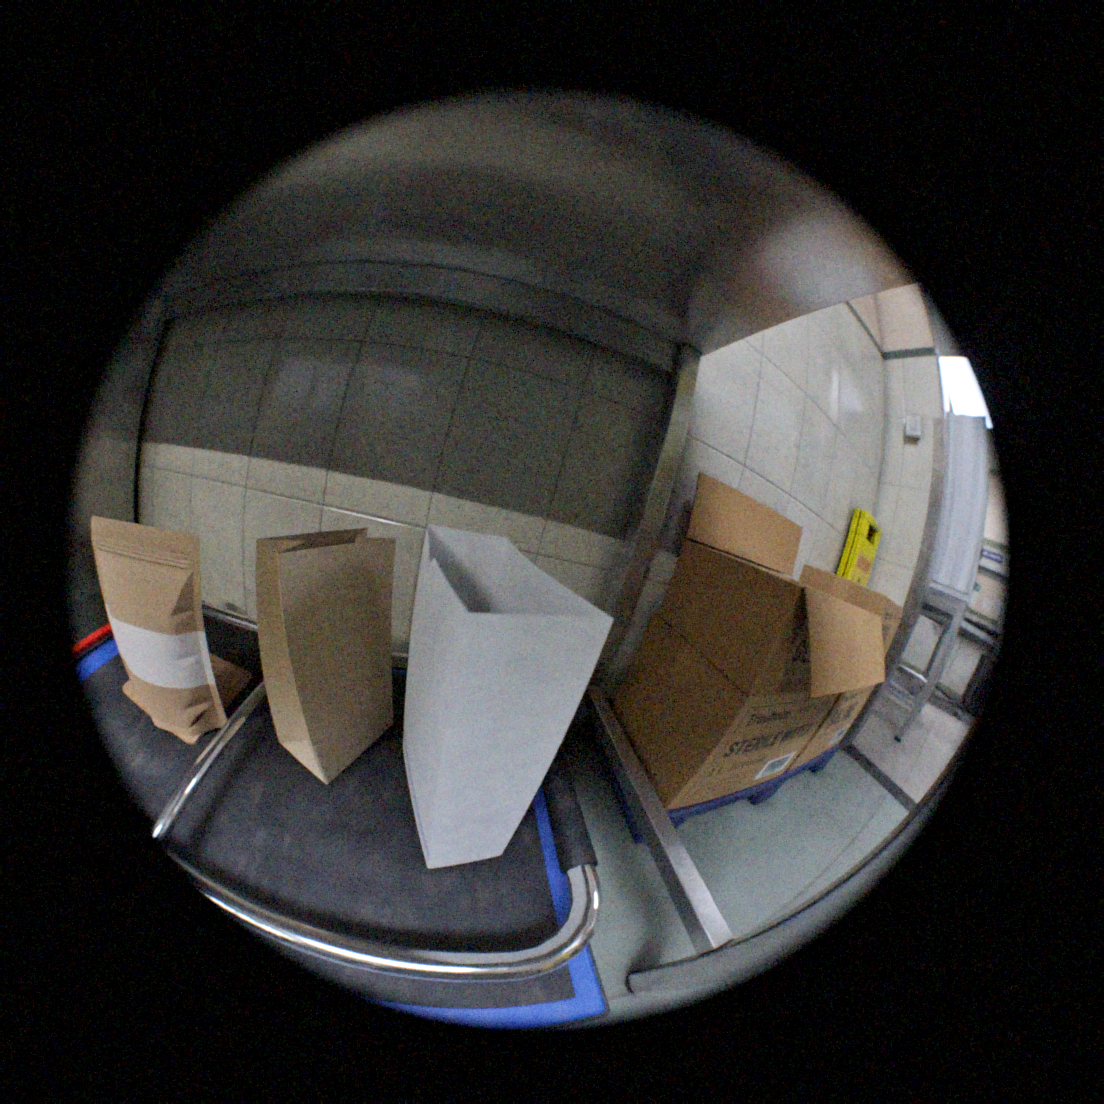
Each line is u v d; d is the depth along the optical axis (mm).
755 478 564
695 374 418
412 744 216
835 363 517
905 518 552
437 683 134
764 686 296
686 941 162
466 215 212
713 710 346
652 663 520
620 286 313
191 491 373
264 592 183
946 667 1188
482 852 184
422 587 189
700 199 122
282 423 394
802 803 410
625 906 240
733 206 113
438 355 417
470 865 181
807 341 489
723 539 526
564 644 134
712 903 139
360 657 257
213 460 373
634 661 580
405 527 485
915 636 1784
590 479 512
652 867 311
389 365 407
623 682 596
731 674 333
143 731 103
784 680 303
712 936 99
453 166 129
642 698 516
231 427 367
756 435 538
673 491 541
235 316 293
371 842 171
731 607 366
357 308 362
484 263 316
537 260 295
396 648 539
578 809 205
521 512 509
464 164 127
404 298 374
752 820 392
